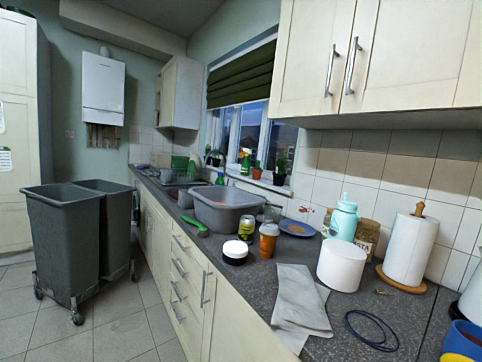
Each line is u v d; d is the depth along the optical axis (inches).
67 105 81.36
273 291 20.77
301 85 28.42
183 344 39.58
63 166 84.52
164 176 62.12
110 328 47.71
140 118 100.12
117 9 76.29
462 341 12.79
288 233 36.48
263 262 26.09
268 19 50.33
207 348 30.49
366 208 31.95
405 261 22.95
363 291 22.08
